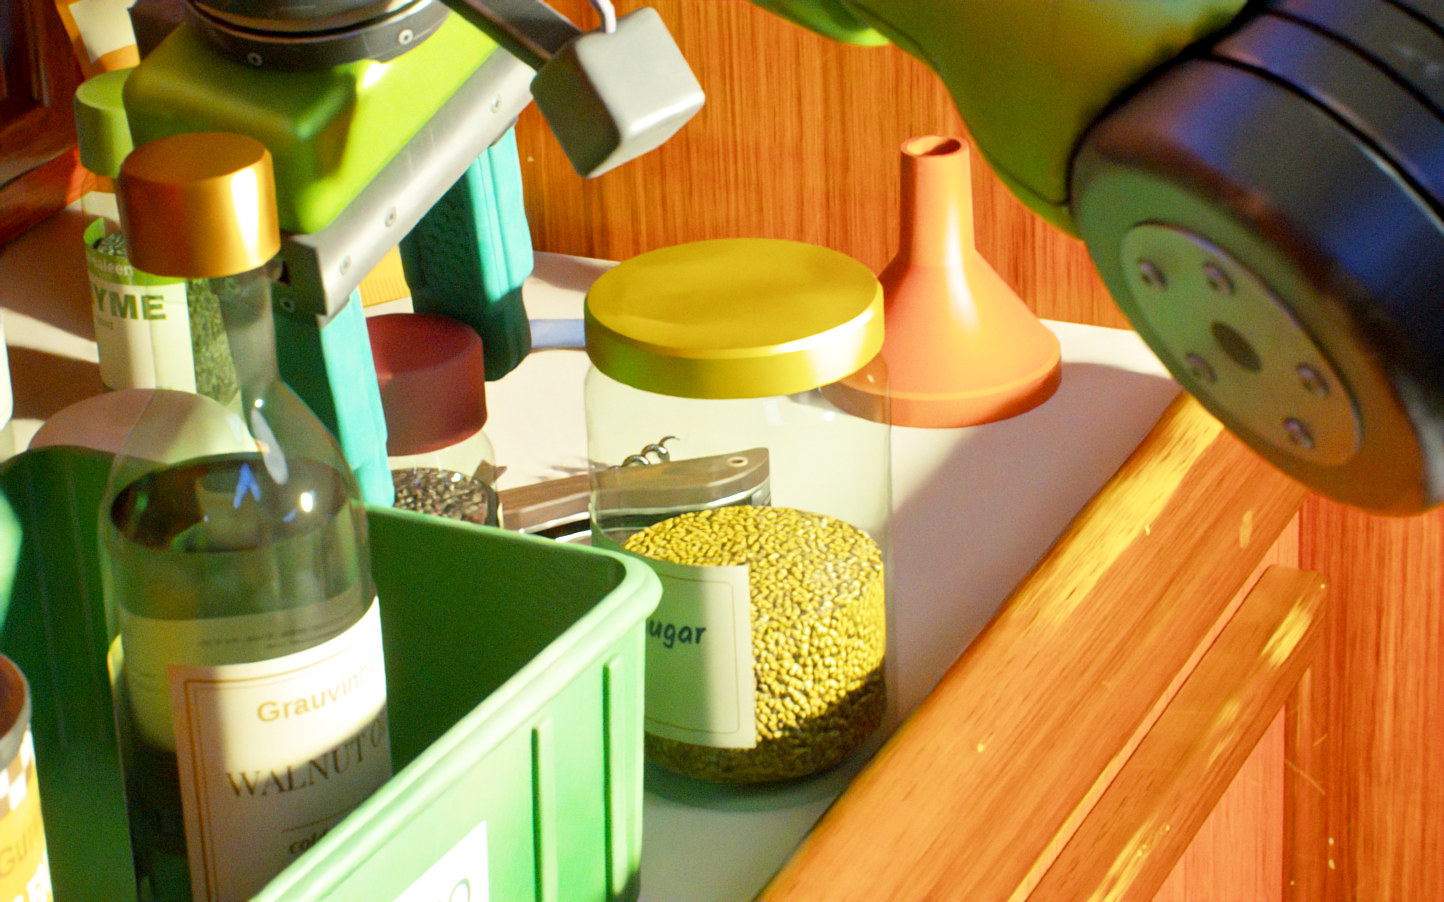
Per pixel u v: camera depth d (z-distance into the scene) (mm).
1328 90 534
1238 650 1092
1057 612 916
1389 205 527
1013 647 897
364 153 823
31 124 1251
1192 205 537
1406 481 549
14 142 1243
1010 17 570
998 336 1111
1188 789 1027
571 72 775
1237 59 545
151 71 820
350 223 828
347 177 820
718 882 883
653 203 1222
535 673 799
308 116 805
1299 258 526
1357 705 1182
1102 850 995
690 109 781
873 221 1190
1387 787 1188
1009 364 1109
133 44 1206
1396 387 531
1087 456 1084
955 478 1074
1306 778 1139
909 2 596
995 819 886
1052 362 1120
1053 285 1171
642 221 1226
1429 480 545
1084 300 1168
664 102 777
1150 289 568
